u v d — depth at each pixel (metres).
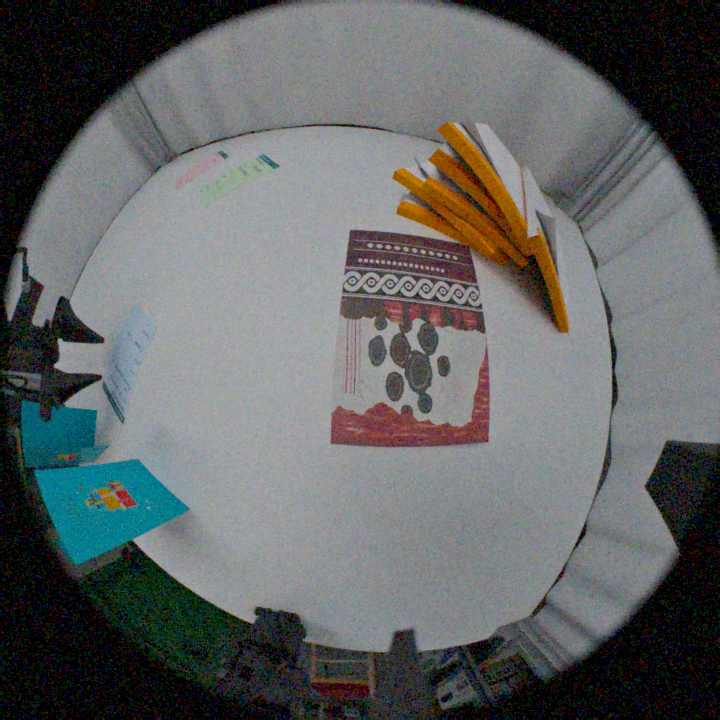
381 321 0.165
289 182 0.231
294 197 0.222
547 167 0.223
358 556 0.141
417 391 0.155
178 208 0.225
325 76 0.162
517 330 0.194
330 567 0.137
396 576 0.136
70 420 0.085
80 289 0.186
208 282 0.191
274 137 0.281
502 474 0.162
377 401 0.150
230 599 0.110
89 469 0.062
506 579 0.130
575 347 0.196
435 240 0.189
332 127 0.292
